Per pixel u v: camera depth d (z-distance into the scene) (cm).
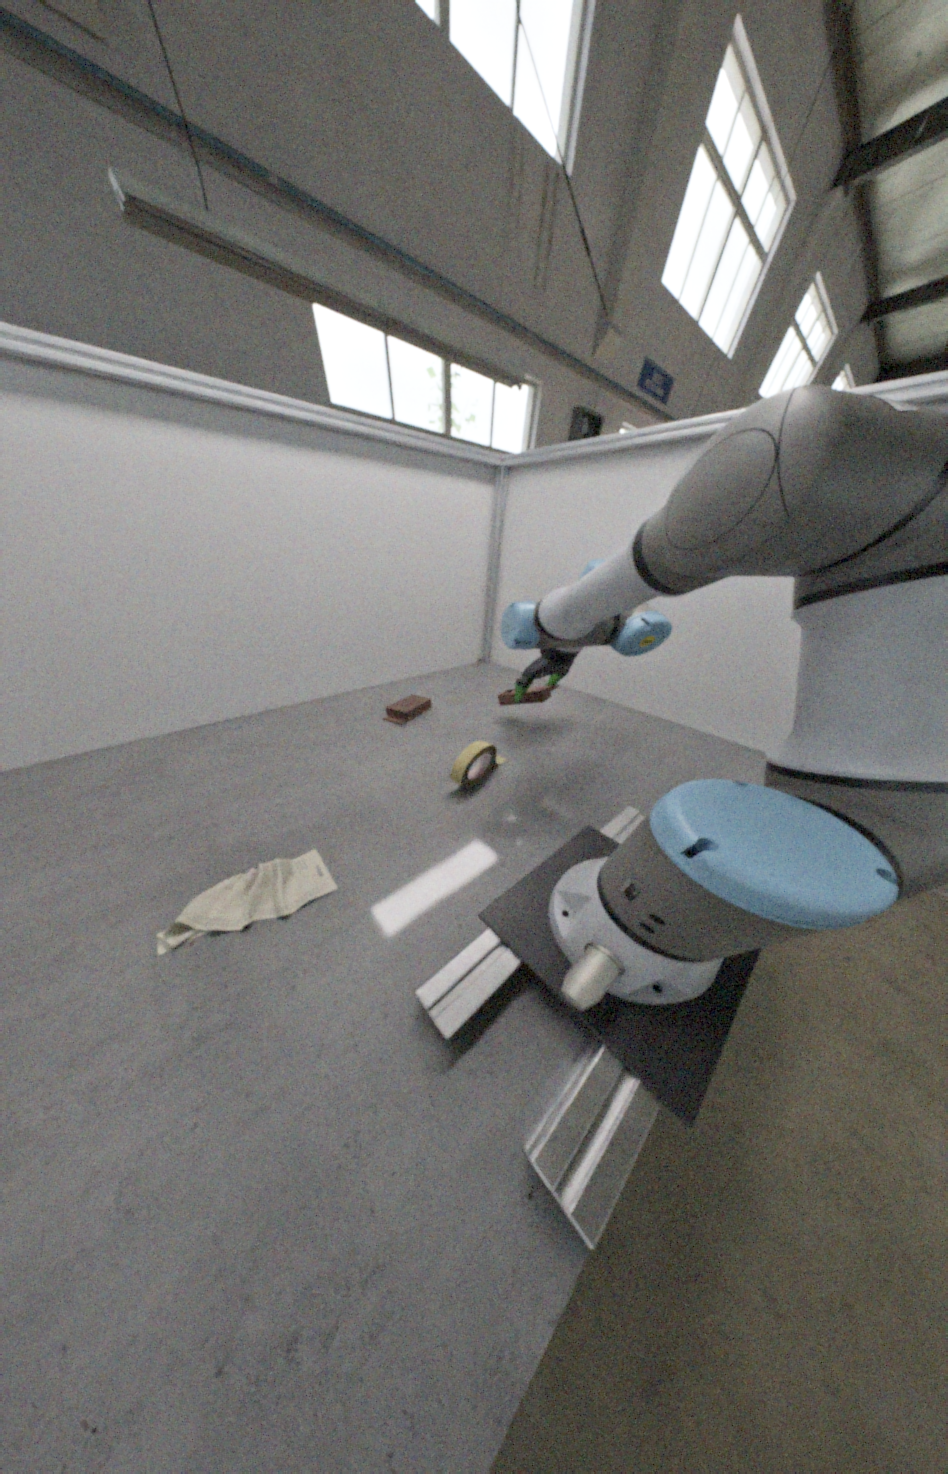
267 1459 12.7
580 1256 16.6
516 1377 14.1
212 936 29.3
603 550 62.0
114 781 47.2
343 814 42.9
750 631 52.6
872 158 506.5
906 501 12.5
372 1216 17.4
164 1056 22.5
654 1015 22.3
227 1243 16.6
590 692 80.9
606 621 33.4
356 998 25.7
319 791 46.7
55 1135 19.4
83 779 47.3
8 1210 17.2
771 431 11.5
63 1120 19.9
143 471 39.6
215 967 27.2
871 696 16.9
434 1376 14.1
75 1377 13.9
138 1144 19.2
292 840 38.9
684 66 344.6
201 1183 18.1
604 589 22.5
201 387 37.7
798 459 11.2
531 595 78.7
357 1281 15.9
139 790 45.7
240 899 31.8
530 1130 19.8
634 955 20.4
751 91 423.0
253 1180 18.3
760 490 12.1
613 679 74.5
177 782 47.4
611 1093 19.7
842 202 584.5
